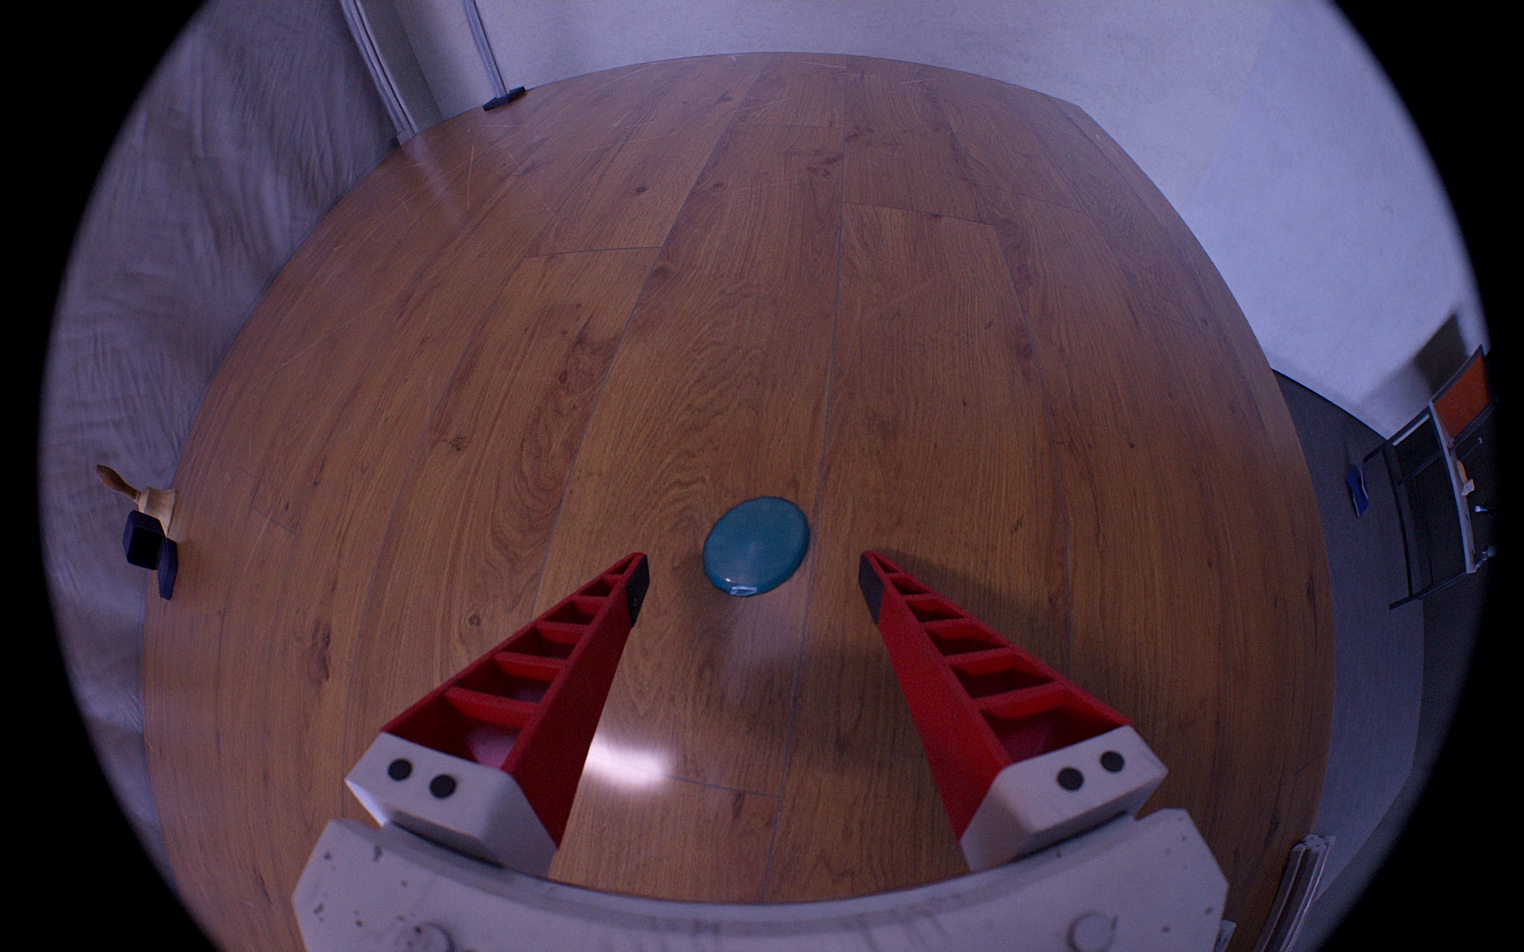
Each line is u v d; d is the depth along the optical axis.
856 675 0.140
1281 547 0.137
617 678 0.142
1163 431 0.174
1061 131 0.349
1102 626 0.138
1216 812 0.087
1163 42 0.318
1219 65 0.274
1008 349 0.198
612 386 0.197
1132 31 0.338
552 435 0.187
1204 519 0.152
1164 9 0.249
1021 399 0.185
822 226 0.244
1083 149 0.329
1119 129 0.549
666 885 0.107
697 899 0.105
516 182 0.314
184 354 0.214
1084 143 0.339
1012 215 0.252
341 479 0.185
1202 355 0.197
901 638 0.097
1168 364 0.193
